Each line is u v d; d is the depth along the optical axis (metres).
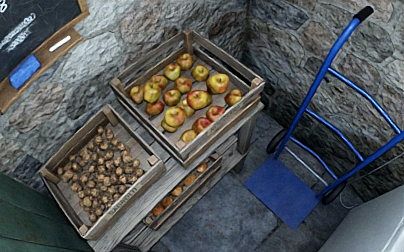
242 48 1.456
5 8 0.312
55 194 0.736
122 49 0.793
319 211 1.692
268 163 1.733
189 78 0.997
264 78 1.552
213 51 0.915
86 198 0.754
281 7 1.025
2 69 0.428
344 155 1.542
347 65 1.041
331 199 1.551
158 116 0.941
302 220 1.660
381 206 1.204
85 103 0.836
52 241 0.737
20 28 0.394
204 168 1.315
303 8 0.957
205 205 1.626
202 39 0.899
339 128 1.400
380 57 0.887
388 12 0.705
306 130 1.650
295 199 1.690
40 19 0.429
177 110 0.827
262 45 1.326
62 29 0.510
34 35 0.449
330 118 1.395
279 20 1.100
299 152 1.783
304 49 1.153
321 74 0.902
